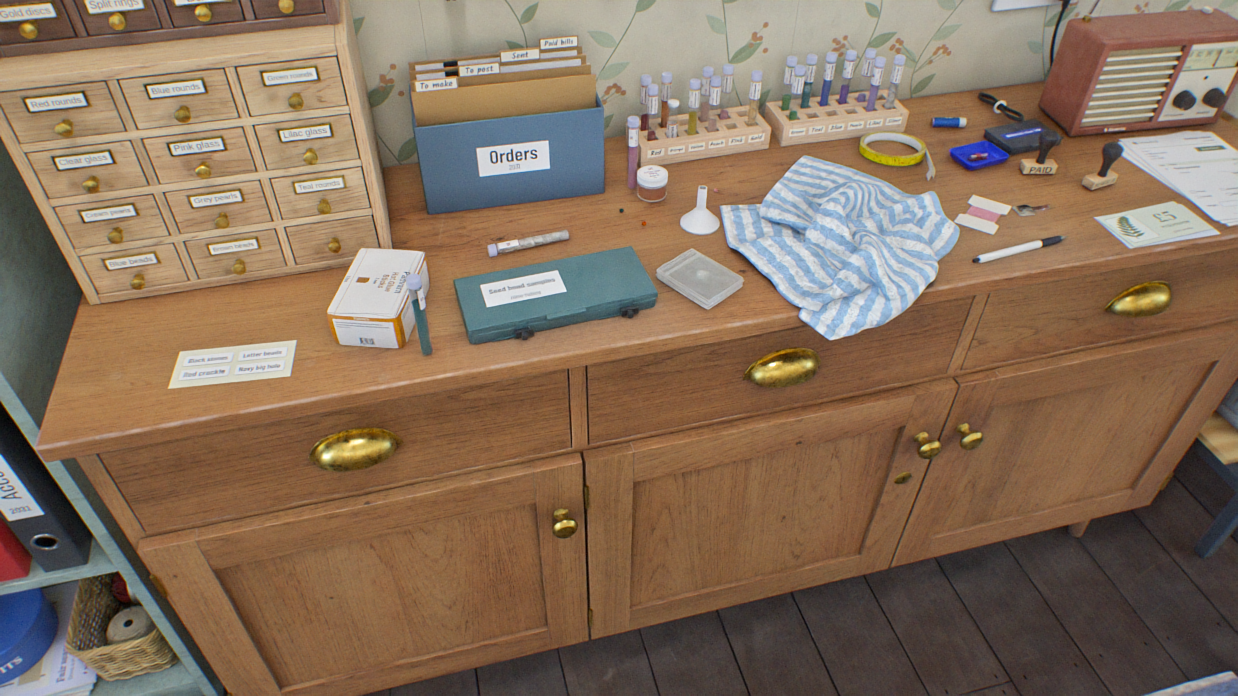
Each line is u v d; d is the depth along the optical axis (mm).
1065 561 1639
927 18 1265
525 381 964
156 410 852
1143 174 1174
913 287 961
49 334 1047
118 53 838
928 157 1181
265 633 1132
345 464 942
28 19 814
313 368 896
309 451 951
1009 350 1156
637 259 995
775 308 965
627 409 1039
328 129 907
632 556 1232
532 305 934
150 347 921
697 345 996
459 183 1085
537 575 1203
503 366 900
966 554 1652
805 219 1066
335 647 1194
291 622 1130
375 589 1129
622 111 1239
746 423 1099
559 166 1100
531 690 1456
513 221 1096
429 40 1102
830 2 1208
